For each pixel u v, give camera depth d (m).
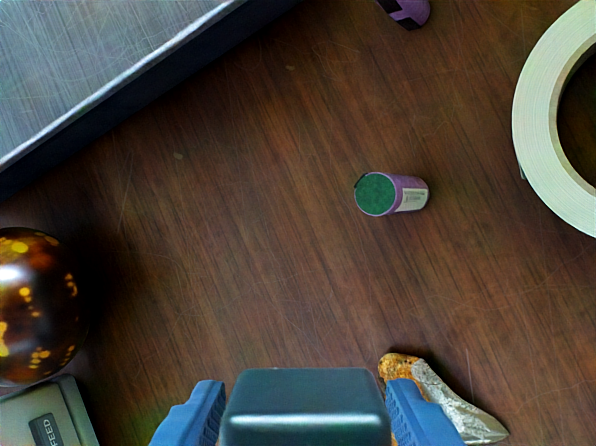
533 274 0.297
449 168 0.311
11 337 0.336
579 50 0.263
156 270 0.383
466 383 0.311
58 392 0.385
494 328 0.305
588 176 0.286
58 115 0.329
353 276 0.333
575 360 0.291
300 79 0.341
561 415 0.294
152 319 0.385
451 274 0.312
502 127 0.300
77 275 0.367
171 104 0.374
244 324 0.360
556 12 0.289
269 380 0.136
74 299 0.360
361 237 0.330
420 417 0.205
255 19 0.321
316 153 0.339
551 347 0.295
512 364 0.302
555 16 0.289
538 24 0.292
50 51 0.329
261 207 0.353
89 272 0.404
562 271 0.292
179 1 0.297
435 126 0.313
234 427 0.113
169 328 0.380
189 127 0.370
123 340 0.395
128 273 0.391
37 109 0.334
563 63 0.266
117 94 0.337
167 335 0.381
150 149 0.381
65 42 0.325
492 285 0.305
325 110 0.336
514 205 0.299
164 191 0.378
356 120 0.329
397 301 0.324
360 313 0.332
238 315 0.361
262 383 0.134
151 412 0.388
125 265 0.392
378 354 0.329
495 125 0.301
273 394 0.126
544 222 0.294
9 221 0.430
